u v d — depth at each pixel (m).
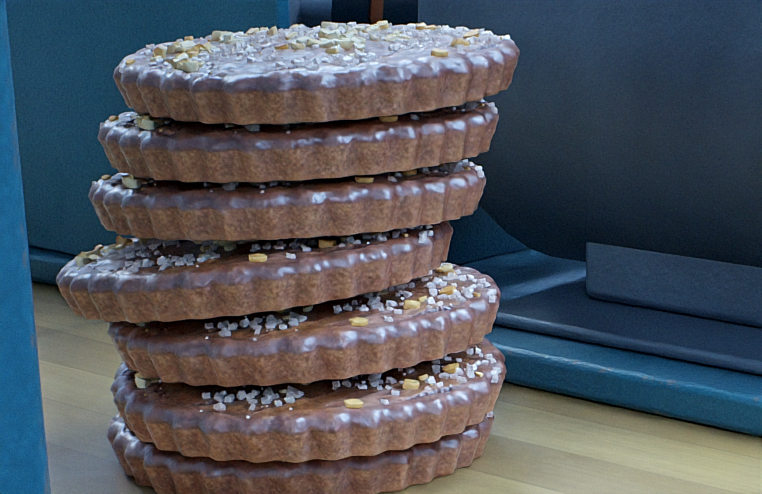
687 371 0.575
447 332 0.498
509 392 0.601
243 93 0.466
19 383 0.181
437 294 0.517
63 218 0.749
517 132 0.612
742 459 0.532
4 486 0.182
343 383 0.500
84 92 0.722
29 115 0.748
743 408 0.550
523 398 0.594
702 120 0.562
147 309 0.486
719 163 0.566
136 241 0.547
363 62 0.478
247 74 0.468
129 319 0.487
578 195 0.614
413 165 0.489
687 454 0.536
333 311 0.501
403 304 0.503
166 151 0.480
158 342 0.488
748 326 0.608
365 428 0.482
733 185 0.568
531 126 0.606
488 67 0.492
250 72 0.470
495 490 0.507
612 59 0.575
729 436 0.553
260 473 0.491
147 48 0.519
